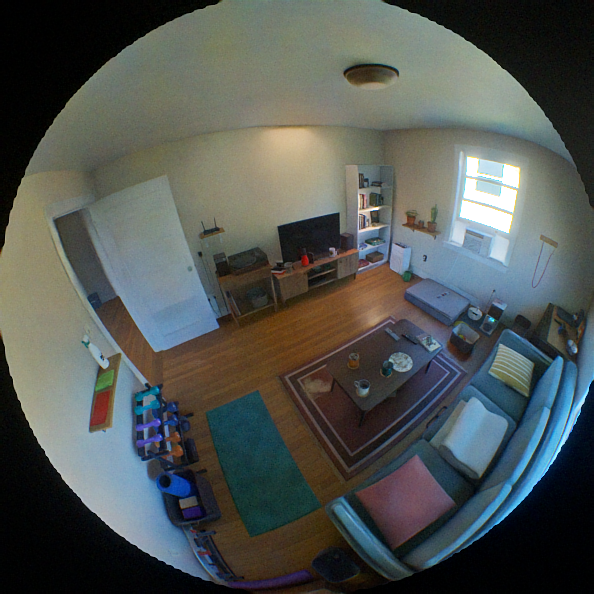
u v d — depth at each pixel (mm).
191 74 566
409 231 3293
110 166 1493
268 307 3123
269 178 2471
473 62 317
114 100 463
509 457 630
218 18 219
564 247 1173
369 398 1384
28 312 482
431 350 1616
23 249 459
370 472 1245
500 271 2100
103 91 328
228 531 896
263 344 2513
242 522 973
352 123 2331
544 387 824
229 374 2170
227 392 1979
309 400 1847
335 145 2637
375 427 1546
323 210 3068
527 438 599
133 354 2468
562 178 866
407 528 556
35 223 571
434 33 230
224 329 2798
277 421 1699
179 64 443
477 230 2235
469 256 2457
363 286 3332
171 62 403
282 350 2409
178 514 847
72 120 345
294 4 204
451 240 2697
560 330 1098
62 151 550
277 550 785
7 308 280
